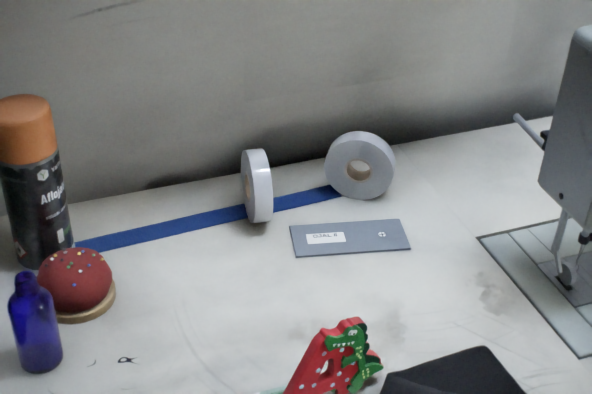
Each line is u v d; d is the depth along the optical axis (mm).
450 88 1025
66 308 747
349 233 870
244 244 855
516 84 1060
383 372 720
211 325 759
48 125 734
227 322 763
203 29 863
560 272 811
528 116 1100
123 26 830
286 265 830
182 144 933
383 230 876
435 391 649
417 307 787
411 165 982
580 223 728
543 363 735
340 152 895
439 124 1052
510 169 982
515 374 723
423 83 1006
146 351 731
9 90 826
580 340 759
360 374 687
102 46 834
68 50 824
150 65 865
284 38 903
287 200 917
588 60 679
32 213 765
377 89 987
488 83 1043
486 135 1042
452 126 1062
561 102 722
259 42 895
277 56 913
